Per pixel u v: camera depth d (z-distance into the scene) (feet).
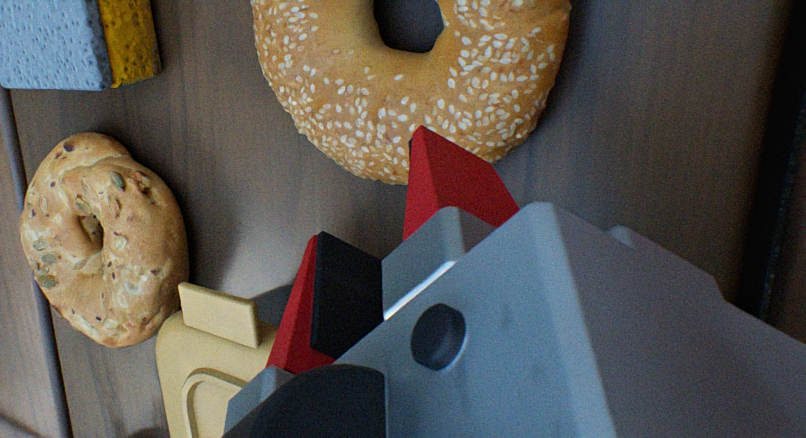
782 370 0.221
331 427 0.220
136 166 0.946
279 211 0.843
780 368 0.222
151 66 0.881
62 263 1.052
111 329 0.992
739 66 0.504
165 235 0.913
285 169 0.816
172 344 0.755
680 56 0.526
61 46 0.848
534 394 0.181
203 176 0.914
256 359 0.670
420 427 0.215
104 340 1.026
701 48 0.515
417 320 0.231
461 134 0.573
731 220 0.539
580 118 0.586
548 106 0.600
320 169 0.782
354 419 0.226
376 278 0.466
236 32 0.803
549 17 0.533
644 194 0.571
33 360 1.407
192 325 0.724
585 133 0.587
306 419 0.217
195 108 0.885
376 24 0.665
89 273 1.044
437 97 0.578
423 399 0.220
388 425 0.230
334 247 0.465
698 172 0.541
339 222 0.787
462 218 0.292
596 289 0.197
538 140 0.614
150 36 0.874
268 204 0.851
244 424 0.221
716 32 0.507
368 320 0.437
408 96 0.592
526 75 0.545
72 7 0.811
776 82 0.513
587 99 0.578
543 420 0.174
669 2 0.520
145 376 1.151
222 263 0.941
